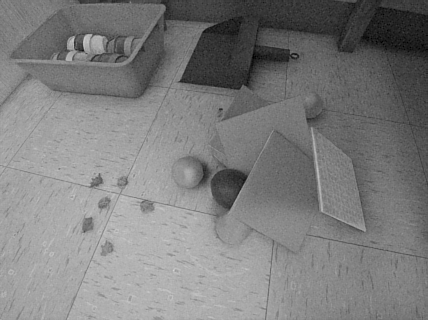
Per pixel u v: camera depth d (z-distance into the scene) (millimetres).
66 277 328
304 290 309
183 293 314
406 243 334
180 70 567
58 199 396
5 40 512
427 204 364
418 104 484
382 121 461
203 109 494
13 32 527
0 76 521
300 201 330
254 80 538
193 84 538
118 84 470
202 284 319
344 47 577
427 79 529
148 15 546
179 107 500
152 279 324
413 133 443
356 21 511
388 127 452
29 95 549
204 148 441
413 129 448
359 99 496
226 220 312
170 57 600
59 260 341
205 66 567
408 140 434
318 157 317
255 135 340
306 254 334
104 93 518
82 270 333
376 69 550
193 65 571
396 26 561
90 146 454
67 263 338
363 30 525
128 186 404
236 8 630
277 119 331
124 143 455
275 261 331
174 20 706
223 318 296
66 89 528
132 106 508
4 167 437
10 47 529
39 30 504
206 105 500
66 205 389
